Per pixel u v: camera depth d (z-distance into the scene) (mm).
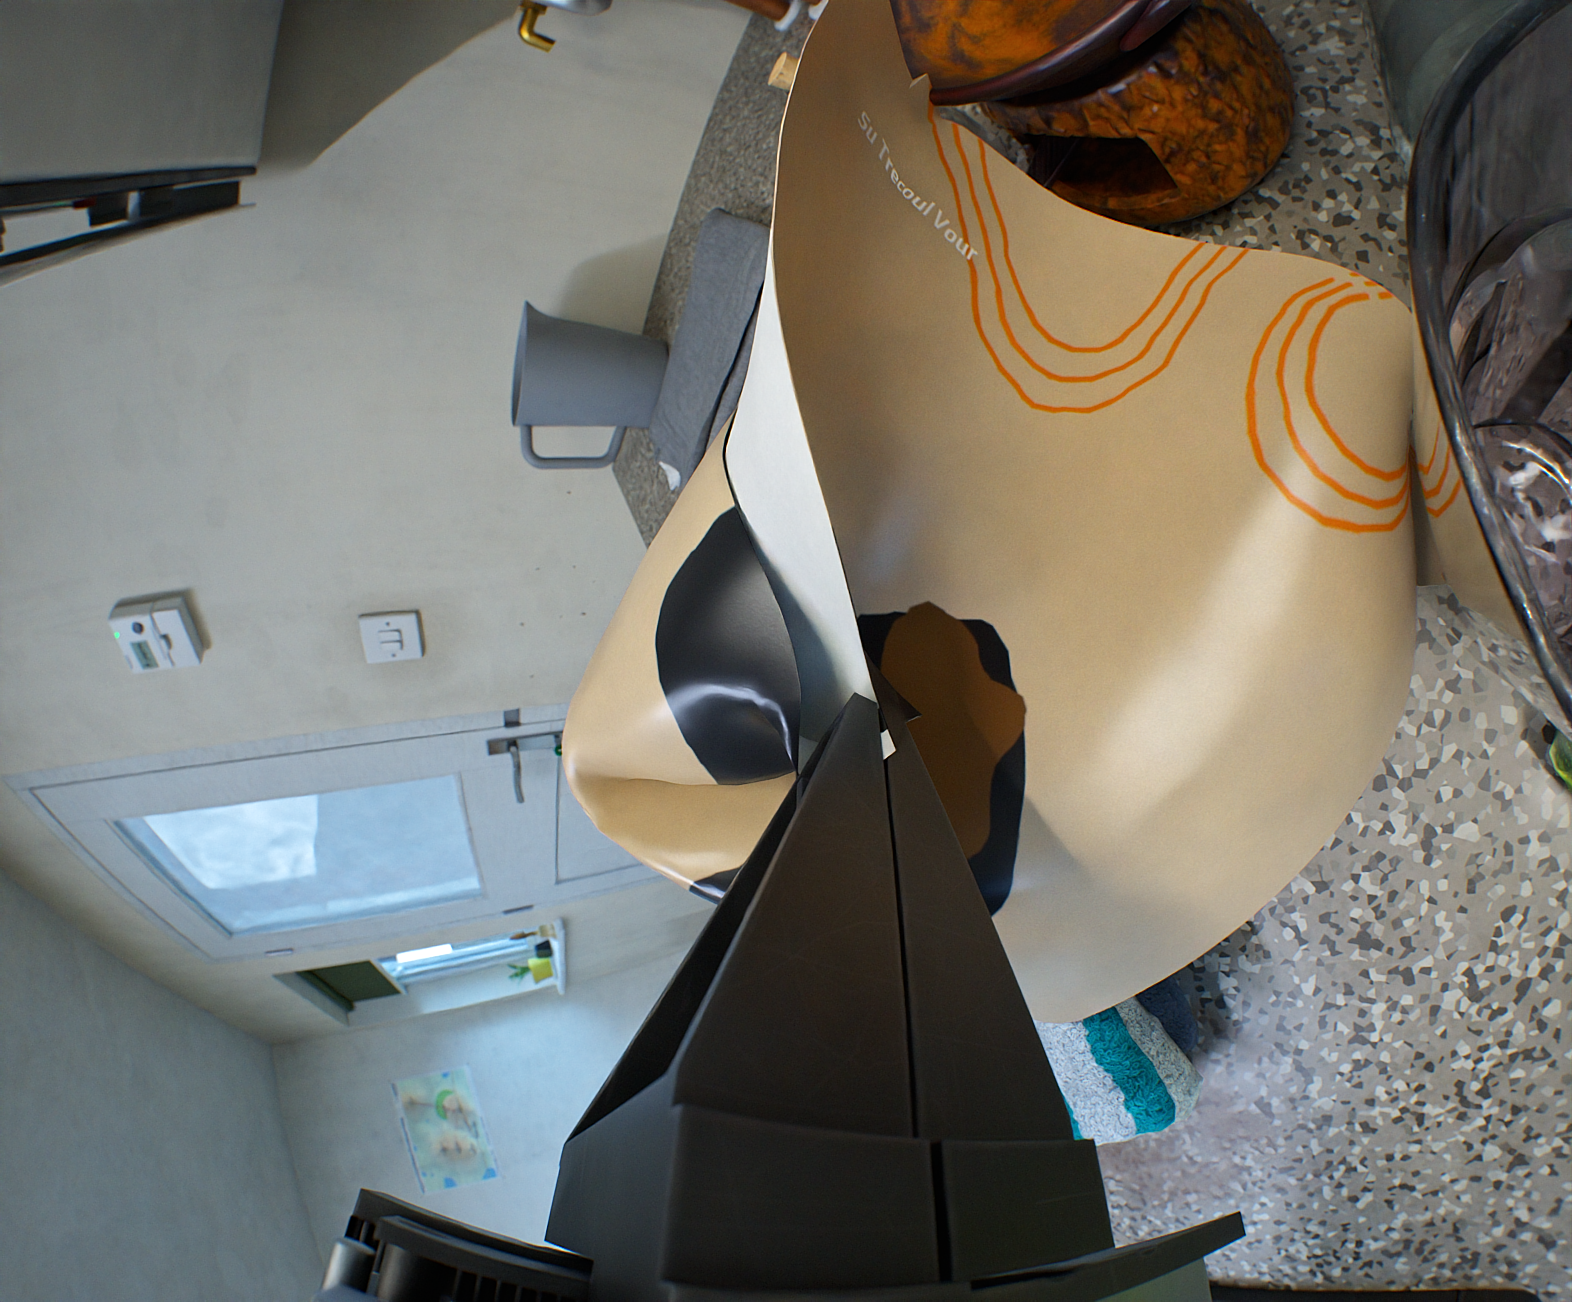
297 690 633
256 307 297
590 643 869
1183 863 102
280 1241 829
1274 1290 95
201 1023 1026
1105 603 110
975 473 133
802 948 57
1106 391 111
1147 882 105
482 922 1442
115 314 191
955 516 136
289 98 168
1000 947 72
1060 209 107
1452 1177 58
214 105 97
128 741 482
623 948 2176
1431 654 89
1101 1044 133
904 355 123
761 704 102
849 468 132
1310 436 71
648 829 144
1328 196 76
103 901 595
